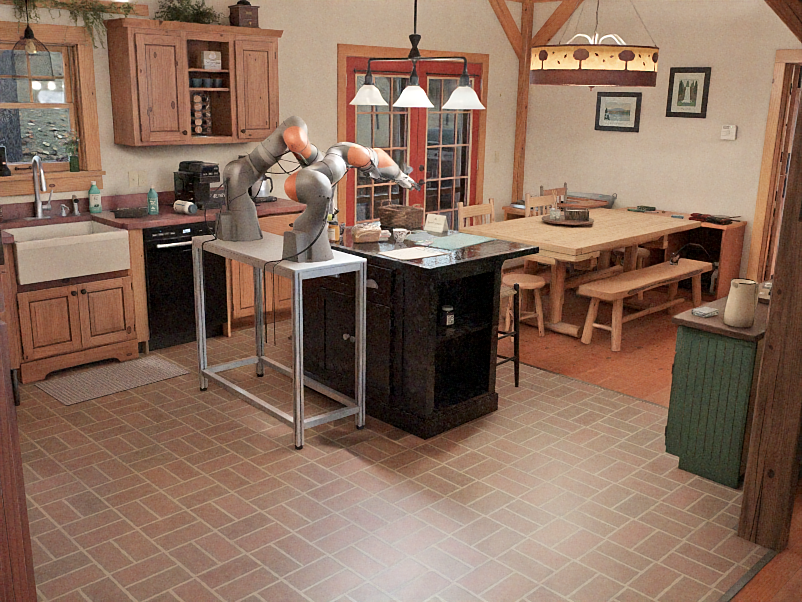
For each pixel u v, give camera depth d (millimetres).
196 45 5836
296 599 2852
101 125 5464
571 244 5525
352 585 2939
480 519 3410
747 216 7119
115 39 5289
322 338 4651
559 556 3150
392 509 3476
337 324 4541
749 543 3269
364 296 4104
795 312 3005
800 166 2906
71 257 4835
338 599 2857
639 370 5289
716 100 7146
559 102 8316
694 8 7151
